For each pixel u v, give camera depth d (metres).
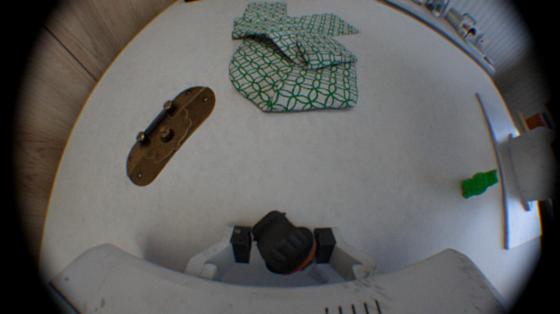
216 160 0.123
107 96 0.145
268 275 0.097
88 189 0.101
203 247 0.101
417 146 0.136
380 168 0.127
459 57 0.252
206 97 0.141
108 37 0.204
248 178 0.120
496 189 0.123
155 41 0.184
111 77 0.159
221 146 0.127
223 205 0.112
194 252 0.098
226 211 0.111
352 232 0.109
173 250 0.097
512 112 0.602
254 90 0.143
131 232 0.096
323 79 0.141
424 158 0.132
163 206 0.108
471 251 0.095
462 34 0.404
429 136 0.142
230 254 0.080
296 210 0.114
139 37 0.196
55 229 0.072
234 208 0.112
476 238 0.100
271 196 0.116
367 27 0.210
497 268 0.079
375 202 0.117
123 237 0.093
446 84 0.183
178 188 0.114
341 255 0.079
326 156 0.128
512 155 0.134
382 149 0.133
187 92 0.143
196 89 0.144
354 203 0.117
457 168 0.131
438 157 0.134
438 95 0.169
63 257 0.063
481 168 0.134
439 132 0.145
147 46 0.180
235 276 0.095
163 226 0.102
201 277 0.055
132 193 0.108
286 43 0.156
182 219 0.106
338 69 0.159
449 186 0.123
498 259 0.084
